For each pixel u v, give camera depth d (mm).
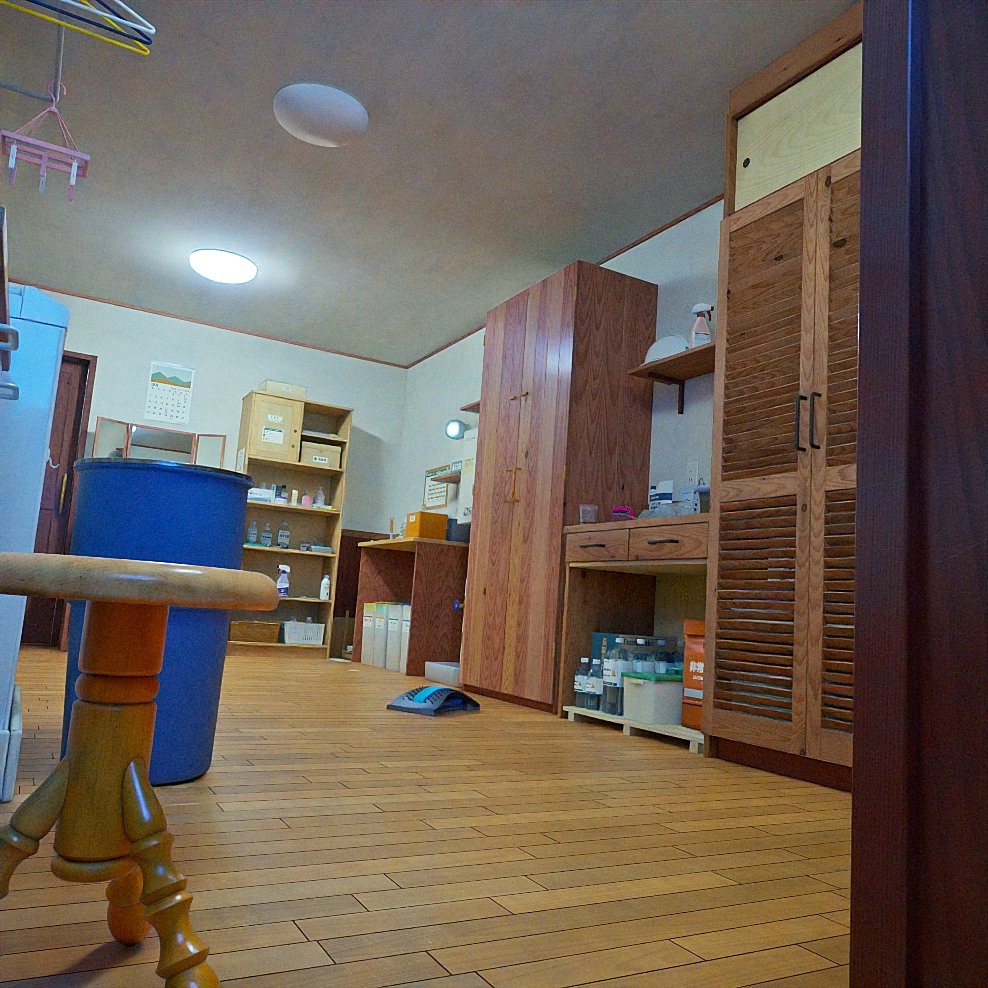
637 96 3182
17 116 3622
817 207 2622
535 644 3848
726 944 1144
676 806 1993
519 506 4133
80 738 845
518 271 4886
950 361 539
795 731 2442
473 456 5150
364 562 6115
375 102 3338
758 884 1426
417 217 4298
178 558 1841
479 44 2953
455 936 1106
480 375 5788
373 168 3845
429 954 1044
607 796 2050
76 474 5681
